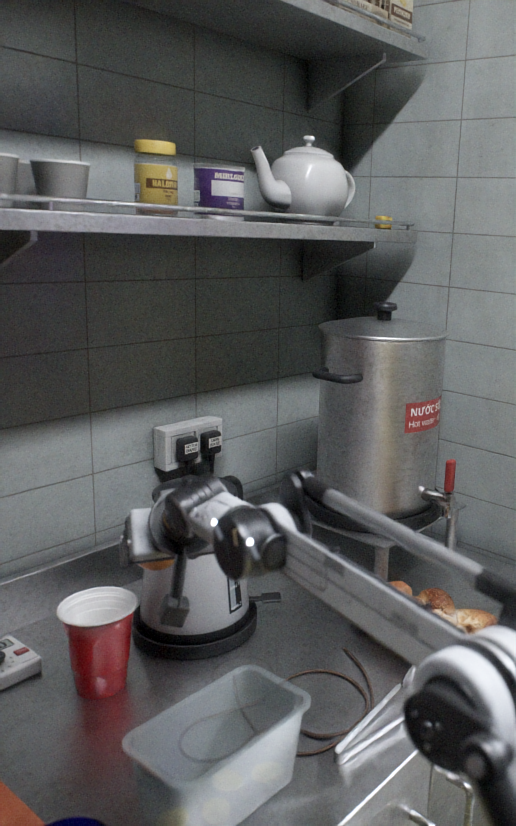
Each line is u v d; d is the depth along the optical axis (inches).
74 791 29.90
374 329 44.88
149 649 39.38
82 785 30.23
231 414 52.58
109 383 43.99
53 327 40.49
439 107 51.61
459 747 15.32
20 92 36.86
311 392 59.35
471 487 54.84
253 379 53.75
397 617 19.80
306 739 33.70
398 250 55.53
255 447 55.19
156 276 45.36
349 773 31.76
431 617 18.82
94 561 44.44
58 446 42.00
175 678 37.59
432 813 36.84
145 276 44.71
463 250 52.19
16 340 38.93
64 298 40.71
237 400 52.82
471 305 52.48
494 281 51.10
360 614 20.99
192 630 39.28
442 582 49.54
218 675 38.04
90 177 40.69
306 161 46.48
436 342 45.74
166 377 47.34
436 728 15.70
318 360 59.35
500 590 18.66
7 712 34.33
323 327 46.29
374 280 57.31
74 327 41.51
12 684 36.15
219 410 51.58
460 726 15.23
